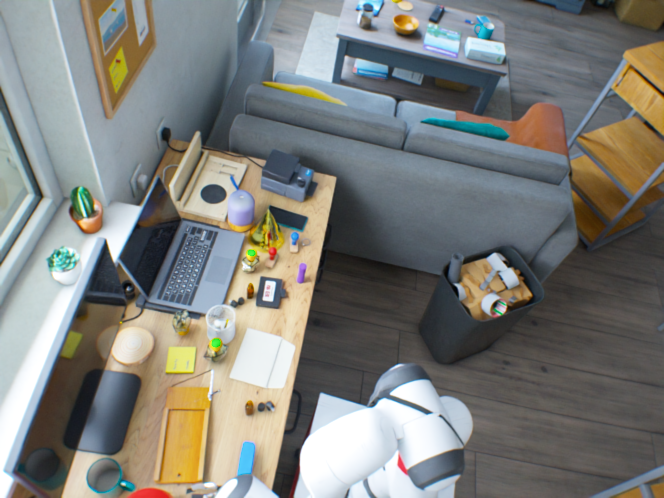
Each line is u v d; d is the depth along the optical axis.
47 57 1.218
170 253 1.728
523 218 2.208
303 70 3.591
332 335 2.497
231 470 1.404
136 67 1.590
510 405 2.441
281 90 2.167
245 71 2.571
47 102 1.329
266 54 2.681
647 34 4.691
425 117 2.838
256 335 1.628
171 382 1.512
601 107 3.911
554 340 2.682
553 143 2.605
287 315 1.690
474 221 2.264
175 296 1.642
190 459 1.388
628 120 3.054
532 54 4.172
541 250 2.364
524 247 2.350
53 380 1.072
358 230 2.431
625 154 2.868
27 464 0.996
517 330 2.681
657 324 2.843
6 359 1.316
